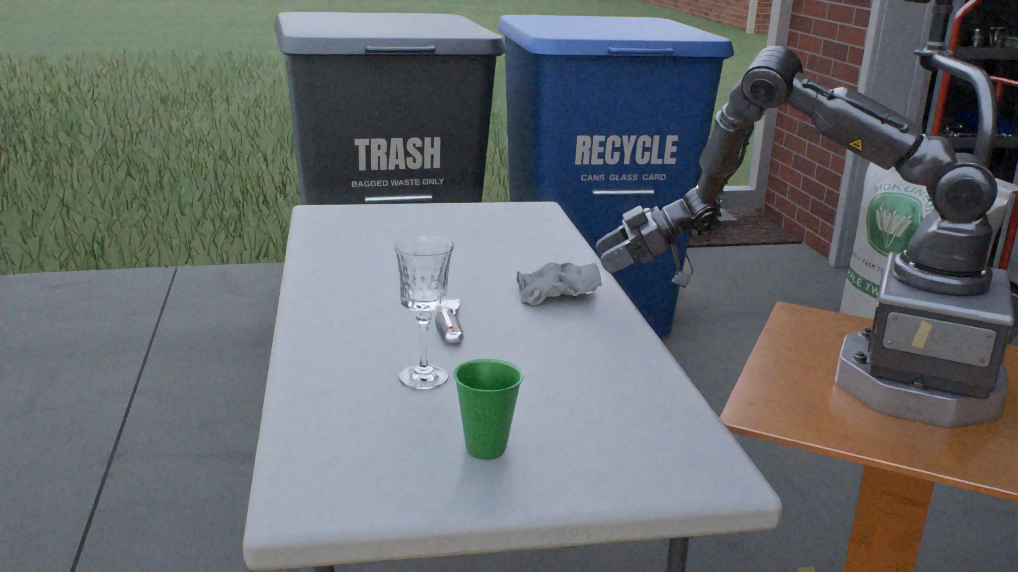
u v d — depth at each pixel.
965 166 1.261
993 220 2.685
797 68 1.319
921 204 2.792
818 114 1.316
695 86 2.868
